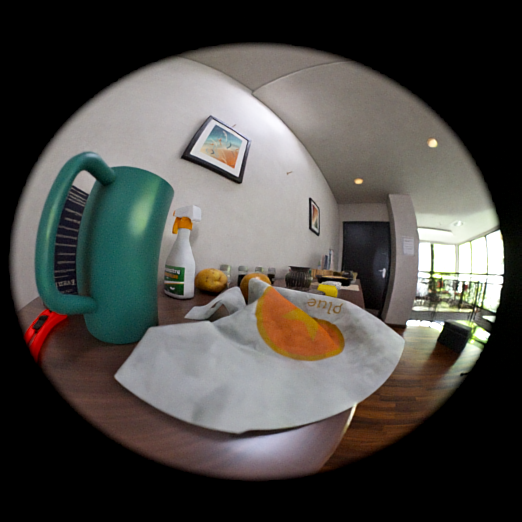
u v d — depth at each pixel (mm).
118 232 73
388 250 1878
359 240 2282
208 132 348
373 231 2081
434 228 1749
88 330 56
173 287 246
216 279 316
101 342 57
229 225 526
